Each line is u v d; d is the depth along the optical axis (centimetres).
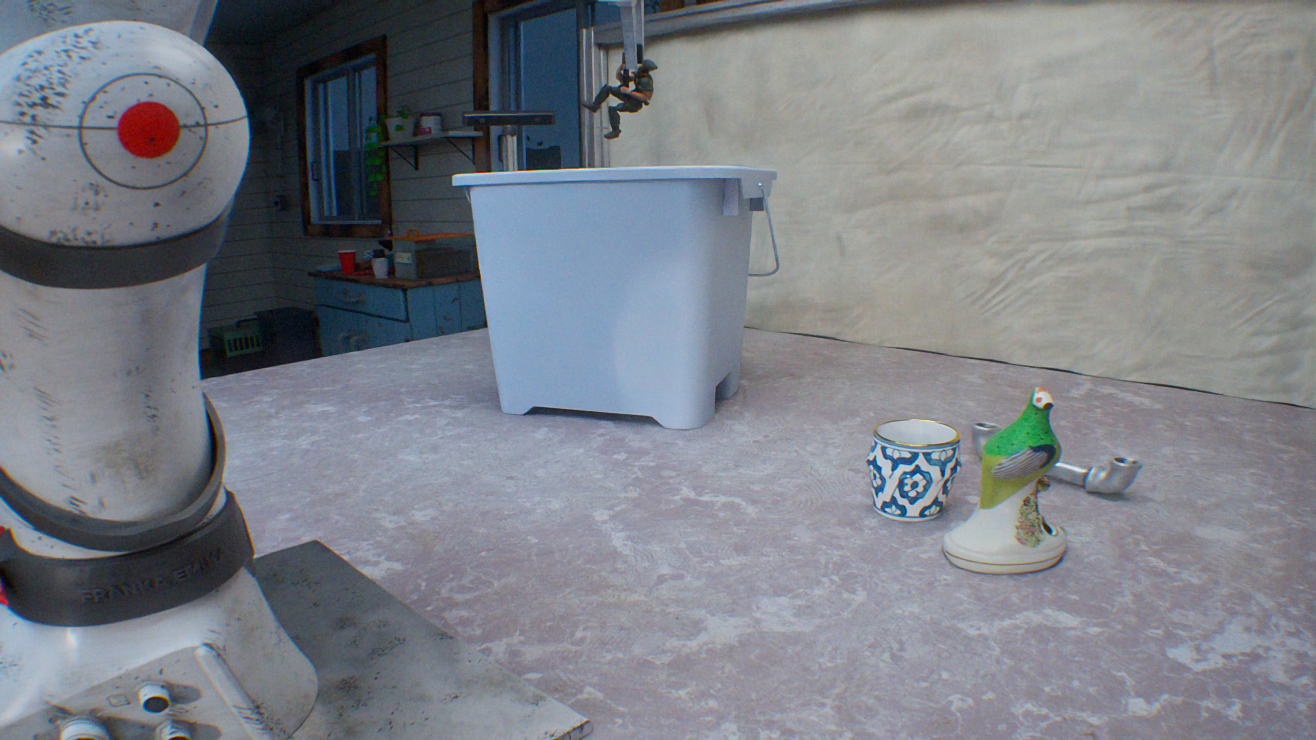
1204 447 72.5
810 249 134.3
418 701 36.1
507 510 64.3
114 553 26.5
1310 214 79.3
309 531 58.9
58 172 18.0
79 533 24.8
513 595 50.0
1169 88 88.1
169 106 20.0
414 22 304.3
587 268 83.2
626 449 79.7
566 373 88.0
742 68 133.9
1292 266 82.2
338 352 313.2
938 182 115.6
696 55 140.0
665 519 62.5
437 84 301.0
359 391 103.0
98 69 18.2
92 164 18.5
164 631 27.7
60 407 24.2
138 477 27.0
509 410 92.1
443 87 298.6
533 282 85.7
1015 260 110.0
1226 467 66.3
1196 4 81.9
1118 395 94.0
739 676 40.5
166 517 27.4
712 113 140.2
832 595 49.3
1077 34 94.7
